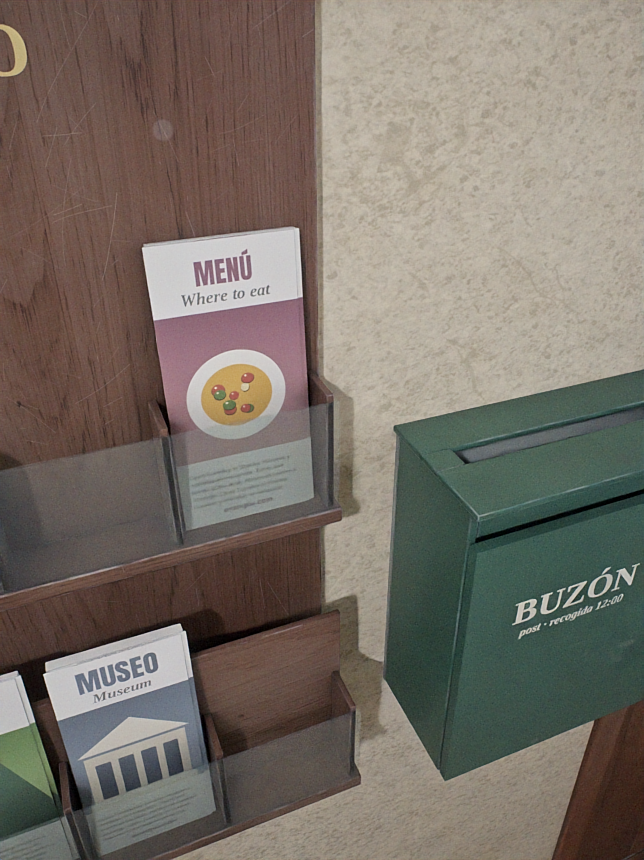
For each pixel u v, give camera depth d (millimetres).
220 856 837
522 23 478
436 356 591
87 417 484
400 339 569
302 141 448
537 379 649
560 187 555
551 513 554
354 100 461
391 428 611
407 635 686
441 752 671
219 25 398
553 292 605
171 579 583
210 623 624
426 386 603
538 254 579
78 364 464
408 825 976
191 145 424
